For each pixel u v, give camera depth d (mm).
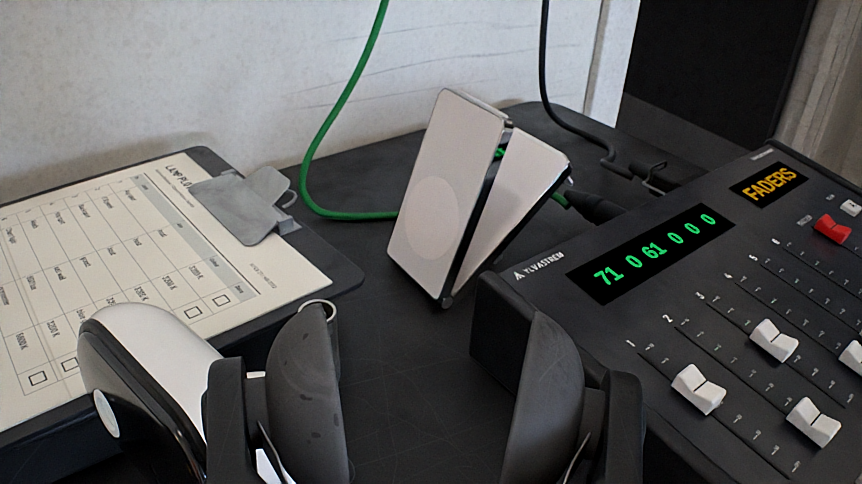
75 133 471
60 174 478
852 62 1530
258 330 317
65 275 343
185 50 497
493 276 343
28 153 454
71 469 292
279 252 372
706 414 284
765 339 320
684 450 267
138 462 193
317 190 549
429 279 419
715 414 287
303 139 613
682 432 278
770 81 1646
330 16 566
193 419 167
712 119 1843
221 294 337
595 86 851
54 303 322
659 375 304
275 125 585
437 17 643
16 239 370
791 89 1654
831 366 321
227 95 540
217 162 469
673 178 499
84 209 403
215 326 315
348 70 607
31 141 451
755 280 373
